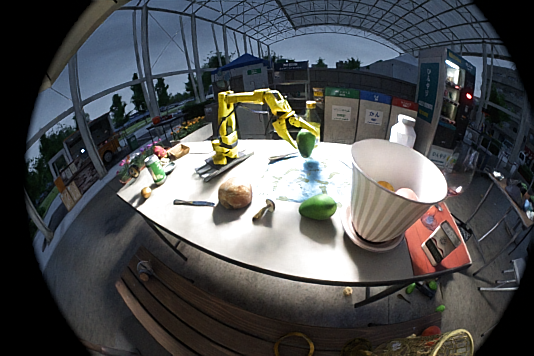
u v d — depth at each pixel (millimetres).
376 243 251
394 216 164
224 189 359
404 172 249
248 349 245
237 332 293
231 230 321
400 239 225
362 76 1896
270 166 533
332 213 300
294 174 483
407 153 237
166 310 302
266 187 439
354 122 1757
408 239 242
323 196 310
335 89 1608
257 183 458
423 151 1510
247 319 335
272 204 342
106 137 3419
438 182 157
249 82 2175
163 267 456
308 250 272
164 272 437
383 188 150
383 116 1604
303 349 244
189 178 514
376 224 197
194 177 517
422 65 1097
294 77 2234
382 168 283
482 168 1115
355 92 1552
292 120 357
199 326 287
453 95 905
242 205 365
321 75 2099
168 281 408
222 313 344
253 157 603
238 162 575
